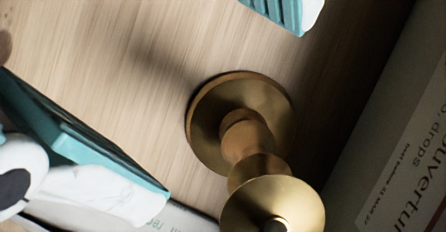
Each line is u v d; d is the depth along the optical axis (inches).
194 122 14.08
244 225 8.41
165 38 14.12
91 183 3.50
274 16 5.43
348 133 14.79
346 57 14.35
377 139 12.79
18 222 14.27
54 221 14.51
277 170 9.99
